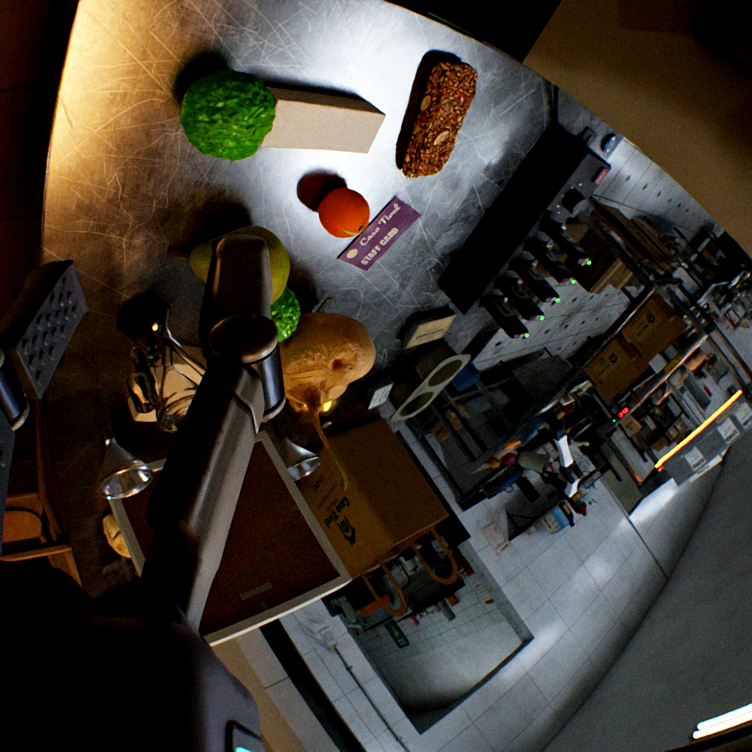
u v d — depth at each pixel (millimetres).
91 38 204
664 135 211
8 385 82
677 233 4601
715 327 1966
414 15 303
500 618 4364
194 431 67
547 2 238
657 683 2392
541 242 691
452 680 5021
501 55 375
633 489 6172
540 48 253
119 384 463
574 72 242
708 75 179
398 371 913
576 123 575
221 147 266
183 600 52
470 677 4783
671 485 5528
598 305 5137
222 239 110
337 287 542
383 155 416
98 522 671
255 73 287
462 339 961
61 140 245
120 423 514
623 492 6303
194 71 262
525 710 2798
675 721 1770
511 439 2567
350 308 590
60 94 220
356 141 354
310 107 307
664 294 2046
